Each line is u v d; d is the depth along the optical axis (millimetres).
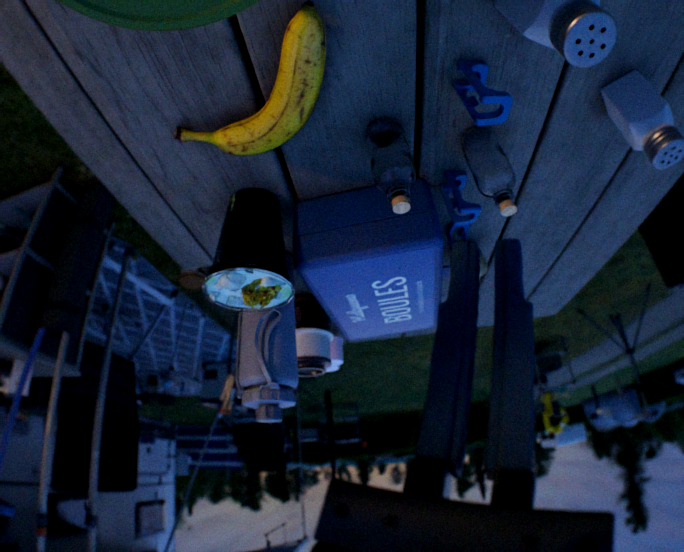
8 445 2450
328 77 276
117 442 1533
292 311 475
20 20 358
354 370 4166
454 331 126
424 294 459
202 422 8488
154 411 6769
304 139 335
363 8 222
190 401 5676
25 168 1093
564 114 311
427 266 393
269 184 388
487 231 500
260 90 306
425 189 381
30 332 937
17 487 2406
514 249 139
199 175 363
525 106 305
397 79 281
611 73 261
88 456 1332
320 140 338
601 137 335
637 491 38201
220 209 417
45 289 1027
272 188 394
